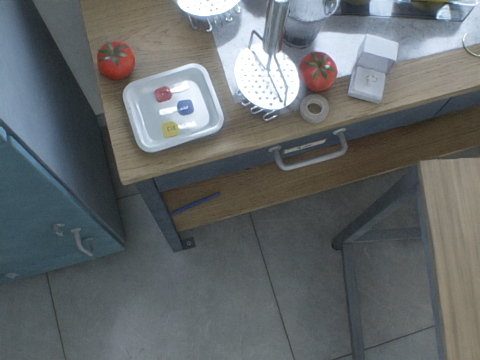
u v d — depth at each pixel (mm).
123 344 1486
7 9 789
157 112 811
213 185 1387
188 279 1539
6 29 754
